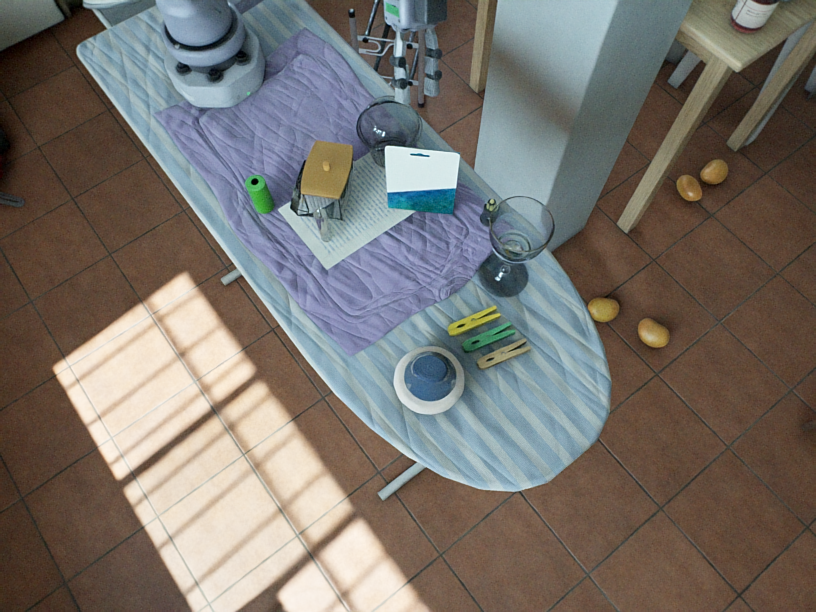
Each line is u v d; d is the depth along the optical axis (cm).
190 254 190.5
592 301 178.0
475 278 89.1
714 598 151.6
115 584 154.0
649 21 111.6
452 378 78.5
